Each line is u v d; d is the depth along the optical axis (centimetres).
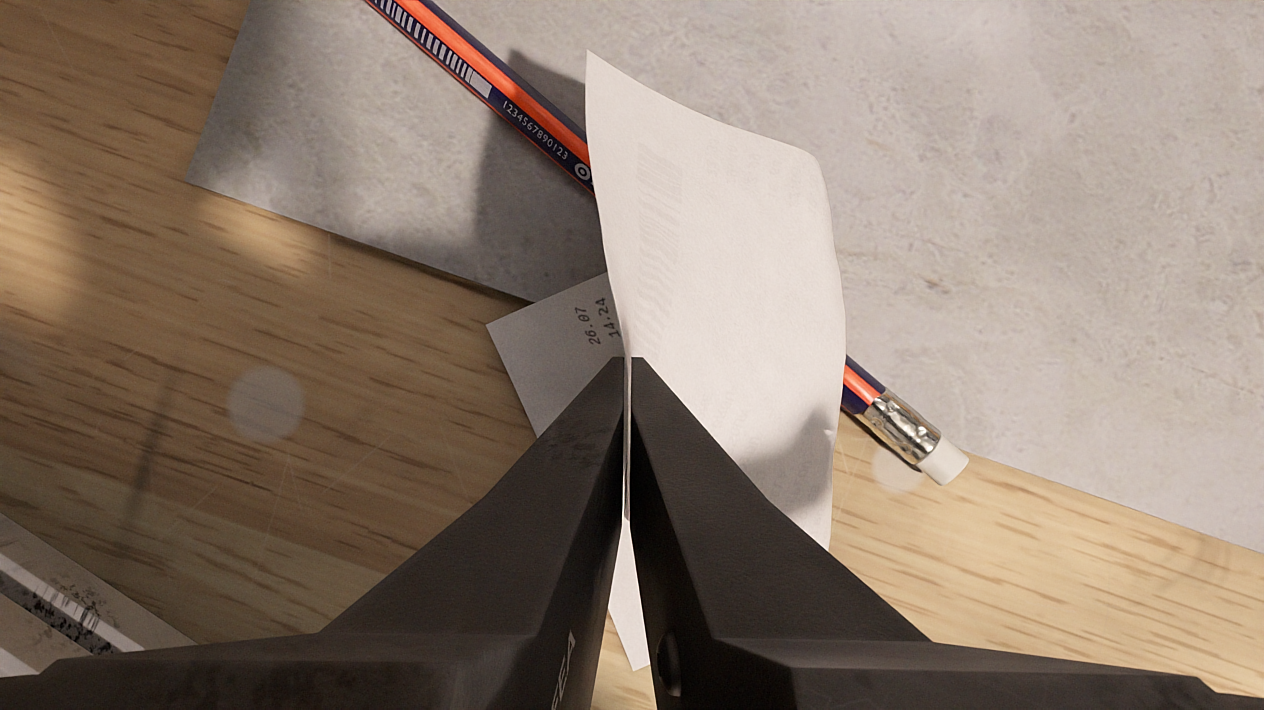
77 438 18.2
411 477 18.3
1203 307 18.5
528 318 18.2
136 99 18.6
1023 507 18.6
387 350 18.5
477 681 5.6
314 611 18.2
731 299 15.3
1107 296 18.5
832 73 18.6
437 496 18.3
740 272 15.5
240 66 18.3
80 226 18.4
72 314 18.4
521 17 18.5
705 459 9.9
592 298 18.1
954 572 18.5
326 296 18.5
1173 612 18.5
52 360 18.3
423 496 18.3
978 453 18.3
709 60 18.5
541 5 18.5
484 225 18.3
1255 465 18.4
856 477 18.5
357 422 18.4
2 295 18.3
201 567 18.2
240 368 18.4
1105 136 18.6
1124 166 18.6
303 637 6.8
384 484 18.3
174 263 18.4
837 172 18.5
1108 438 18.4
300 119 18.3
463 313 18.5
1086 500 18.6
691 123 16.0
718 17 18.6
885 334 18.4
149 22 18.7
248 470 18.3
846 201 18.5
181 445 18.3
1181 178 18.6
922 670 5.2
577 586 9.0
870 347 18.3
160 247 18.5
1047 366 18.4
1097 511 18.6
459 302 18.5
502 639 6.8
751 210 15.9
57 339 18.3
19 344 18.3
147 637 17.0
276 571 18.2
